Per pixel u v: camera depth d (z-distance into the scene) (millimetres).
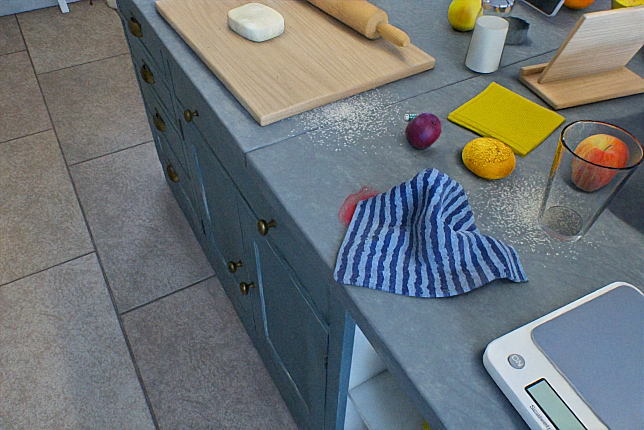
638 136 806
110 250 1824
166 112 1453
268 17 975
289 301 1000
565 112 850
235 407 1429
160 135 1729
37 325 1605
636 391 481
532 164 755
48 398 1440
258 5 1012
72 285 1715
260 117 800
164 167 1941
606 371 495
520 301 583
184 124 1274
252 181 898
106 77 2643
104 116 2399
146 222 1923
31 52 2820
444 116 838
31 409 1417
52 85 2584
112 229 1896
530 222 671
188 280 1735
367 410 910
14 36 2948
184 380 1483
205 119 1051
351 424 1071
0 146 2235
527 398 479
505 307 577
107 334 1586
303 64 912
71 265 1775
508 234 656
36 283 1719
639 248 641
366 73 893
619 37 831
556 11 1059
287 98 835
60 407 1422
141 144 2259
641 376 492
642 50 1005
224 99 866
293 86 860
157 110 1589
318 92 848
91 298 1679
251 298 1312
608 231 661
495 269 582
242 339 1580
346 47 958
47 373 1493
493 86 877
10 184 2064
